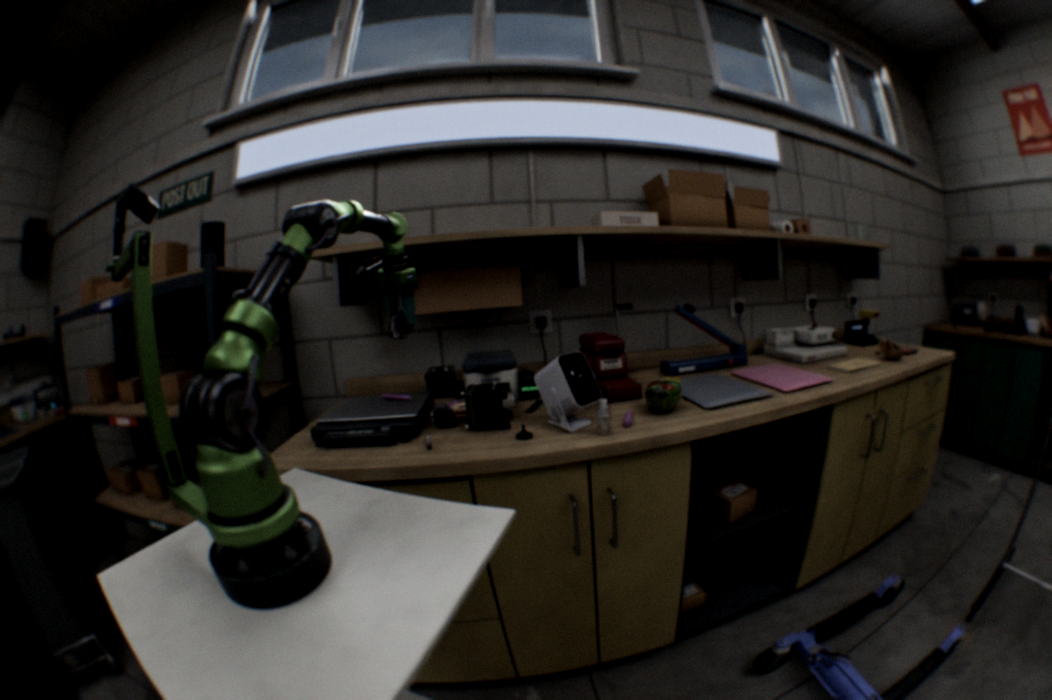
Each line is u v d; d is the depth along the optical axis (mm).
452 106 1199
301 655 202
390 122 1154
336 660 211
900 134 1894
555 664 854
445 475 719
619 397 1079
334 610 277
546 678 902
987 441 1412
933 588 806
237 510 262
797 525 1068
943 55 1473
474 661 797
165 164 902
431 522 476
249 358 316
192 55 844
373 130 1143
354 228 577
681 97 1411
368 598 307
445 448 791
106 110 648
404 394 1093
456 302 1214
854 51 1773
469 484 747
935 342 1914
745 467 1238
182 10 712
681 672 876
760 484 1230
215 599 224
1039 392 1015
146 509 690
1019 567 565
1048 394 1072
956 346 1725
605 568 843
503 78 1276
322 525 434
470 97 1237
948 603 688
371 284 1260
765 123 1516
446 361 1351
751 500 1064
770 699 674
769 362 1420
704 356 1406
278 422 1213
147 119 821
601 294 1453
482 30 1280
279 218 1140
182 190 978
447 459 733
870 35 1721
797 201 1628
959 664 405
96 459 857
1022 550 629
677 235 1242
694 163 1485
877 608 867
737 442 1455
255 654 179
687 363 1346
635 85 1392
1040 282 1202
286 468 639
